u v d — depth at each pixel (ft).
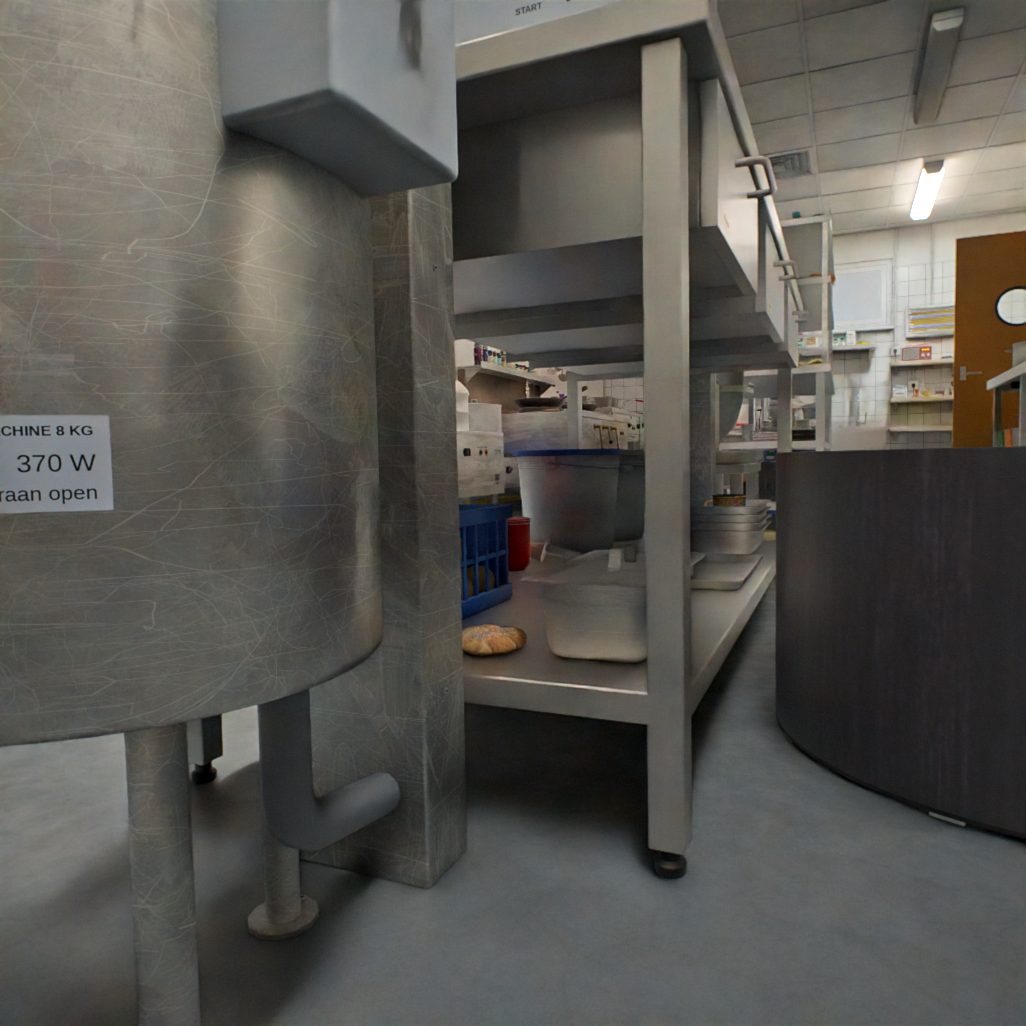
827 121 17.283
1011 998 2.037
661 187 2.497
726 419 9.073
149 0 1.331
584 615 3.012
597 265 3.495
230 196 1.432
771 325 4.855
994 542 2.833
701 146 2.738
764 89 15.717
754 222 3.790
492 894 2.574
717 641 3.336
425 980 2.153
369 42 1.398
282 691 1.548
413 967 2.210
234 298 1.444
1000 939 2.284
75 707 1.328
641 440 25.723
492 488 14.896
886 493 3.140
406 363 2.505
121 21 1.308
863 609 3.265
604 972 2.172
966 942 2.273
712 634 3.469
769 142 18.383
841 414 26.491
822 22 13.323
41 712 1.312
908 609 3.083
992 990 2.068
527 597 4.500
